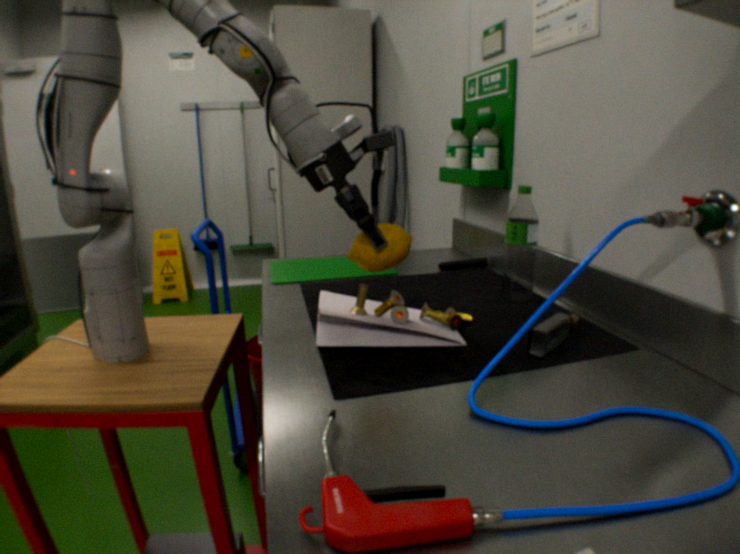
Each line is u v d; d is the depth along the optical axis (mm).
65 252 3227
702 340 572
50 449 1658
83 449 1680
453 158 1249
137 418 592
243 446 1525
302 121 584
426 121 1617
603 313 776
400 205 1862
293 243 2327
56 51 3126
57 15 3046
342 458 438
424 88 1604
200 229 1393
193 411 598
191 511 1398
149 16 3252
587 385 567
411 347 695
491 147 1073
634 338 704
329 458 417
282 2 3492
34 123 2904
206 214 3747
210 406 642
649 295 667
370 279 1076
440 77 1452
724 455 405
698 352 579
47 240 3154
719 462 396
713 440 432
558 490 383
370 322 670
